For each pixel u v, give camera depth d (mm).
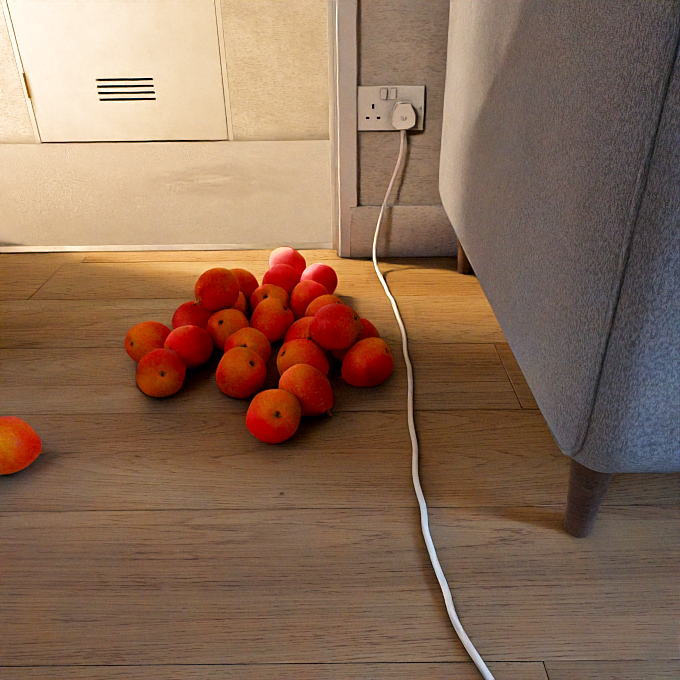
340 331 900
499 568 645
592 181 480
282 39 2304
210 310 1016
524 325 651
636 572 639
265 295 1085
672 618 592
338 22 1159
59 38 2300
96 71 2357
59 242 1503
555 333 563
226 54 2329
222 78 2383
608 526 694
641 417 516
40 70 2354
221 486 757
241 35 2297
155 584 633
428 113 1254
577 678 542
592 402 526
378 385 946
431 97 1239
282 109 2427
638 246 453
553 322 567
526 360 651
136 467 789
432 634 580
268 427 783
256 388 890
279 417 788
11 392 941
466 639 567
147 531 695
